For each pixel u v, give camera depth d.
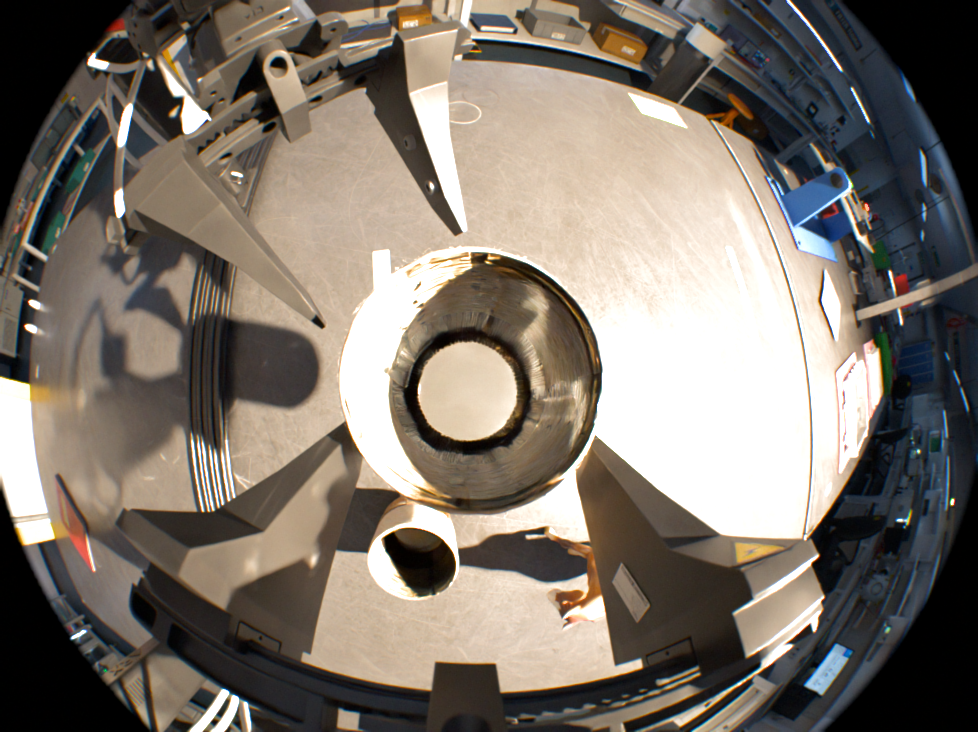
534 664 0.297
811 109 1.368
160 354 0.275
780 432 0.428
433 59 0.075
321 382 0.318
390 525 0.222
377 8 1.206
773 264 0.495
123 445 0.234
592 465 0.089
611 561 0.073
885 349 0.634
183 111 0.137
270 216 0.332
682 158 0.484
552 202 0.400
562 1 1.305
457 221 0.109
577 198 0.409
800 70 1.016
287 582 0.052
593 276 0.392
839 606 0.542
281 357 0.313
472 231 0.373
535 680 0.291
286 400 0.307
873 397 0.579
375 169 0.366
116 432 0.233
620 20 1.430
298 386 0.312
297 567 0.057
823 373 0.496
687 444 0.381
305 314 0.093
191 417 0.262
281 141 0.350
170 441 0.263
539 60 1.634
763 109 1.991
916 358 2.327
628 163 0.445
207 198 0.061
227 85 0.050
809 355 0.485
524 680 0.289
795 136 2.271
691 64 1.099
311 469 0.070
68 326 0.205
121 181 0.073
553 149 0.420
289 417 0.305
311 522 0.066
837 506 1.595
